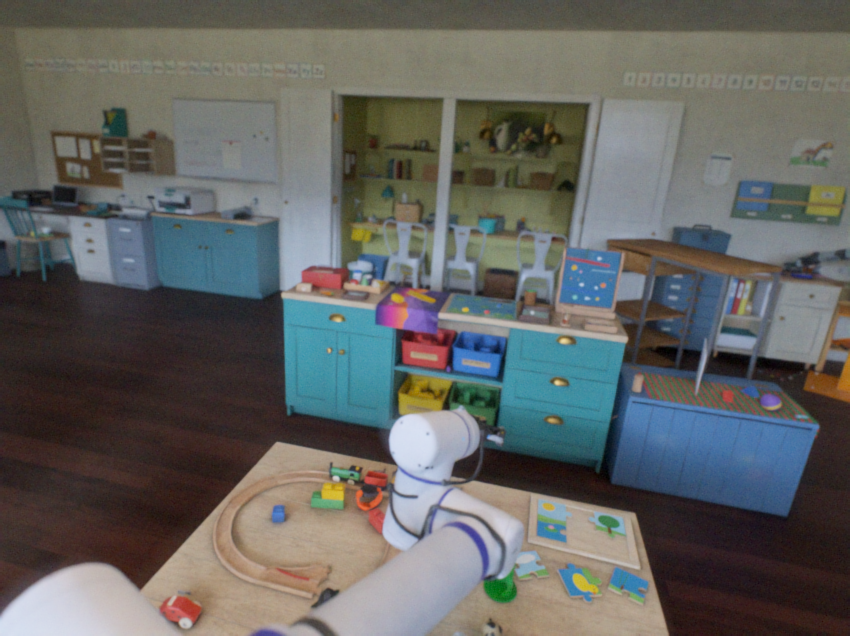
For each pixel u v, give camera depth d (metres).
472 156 5.578
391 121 5.703
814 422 2.230
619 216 4.446
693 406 2.324
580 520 1.466
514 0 3.484
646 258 3.578
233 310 4.800
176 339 4.036
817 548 2.185
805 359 4.122
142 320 4.405
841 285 3.893
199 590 1.172
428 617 0.622
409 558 0.674
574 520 1.464
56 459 2.483
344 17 4.215
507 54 4.385
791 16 3.473
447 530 0.768
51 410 2.913
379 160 5.862
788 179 4.141
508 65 4.408
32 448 2.558
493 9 3.729
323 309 2.729
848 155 3.997
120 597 0.486
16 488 2.268
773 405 2.268
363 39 4.640
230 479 2.410
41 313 4.433
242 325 4.424
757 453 2.324
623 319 4.690
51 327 4.132
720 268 3.065
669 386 2.507
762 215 4.205
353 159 5.489
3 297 4.790
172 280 5.323
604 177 4.385
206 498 2.274
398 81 4.669
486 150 5.543
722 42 3.989
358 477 1.540
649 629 1.139
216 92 5.129
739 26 3.790
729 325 4.546
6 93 5.496
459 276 6.002
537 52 4.325
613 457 2.566
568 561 1.319
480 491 1.573
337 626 0.527
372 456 2.654
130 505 2.204
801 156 4.073
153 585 1.179
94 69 5.387
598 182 4.400
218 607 1.133
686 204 4.376
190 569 1.228
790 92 3.974
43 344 3.798
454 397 2.998
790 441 2.273
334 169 5.041
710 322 4.211
